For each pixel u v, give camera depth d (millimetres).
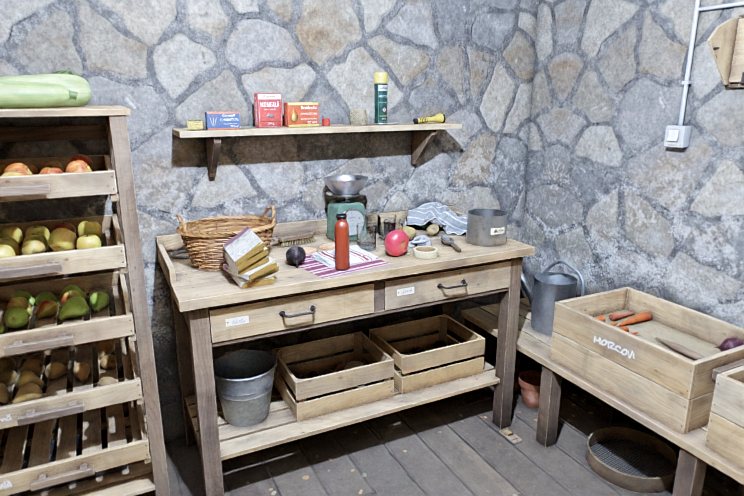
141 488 1863
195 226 2094
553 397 2326
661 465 2270
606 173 2505
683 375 1767
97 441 1903
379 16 2402
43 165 1765
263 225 2161
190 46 2098
